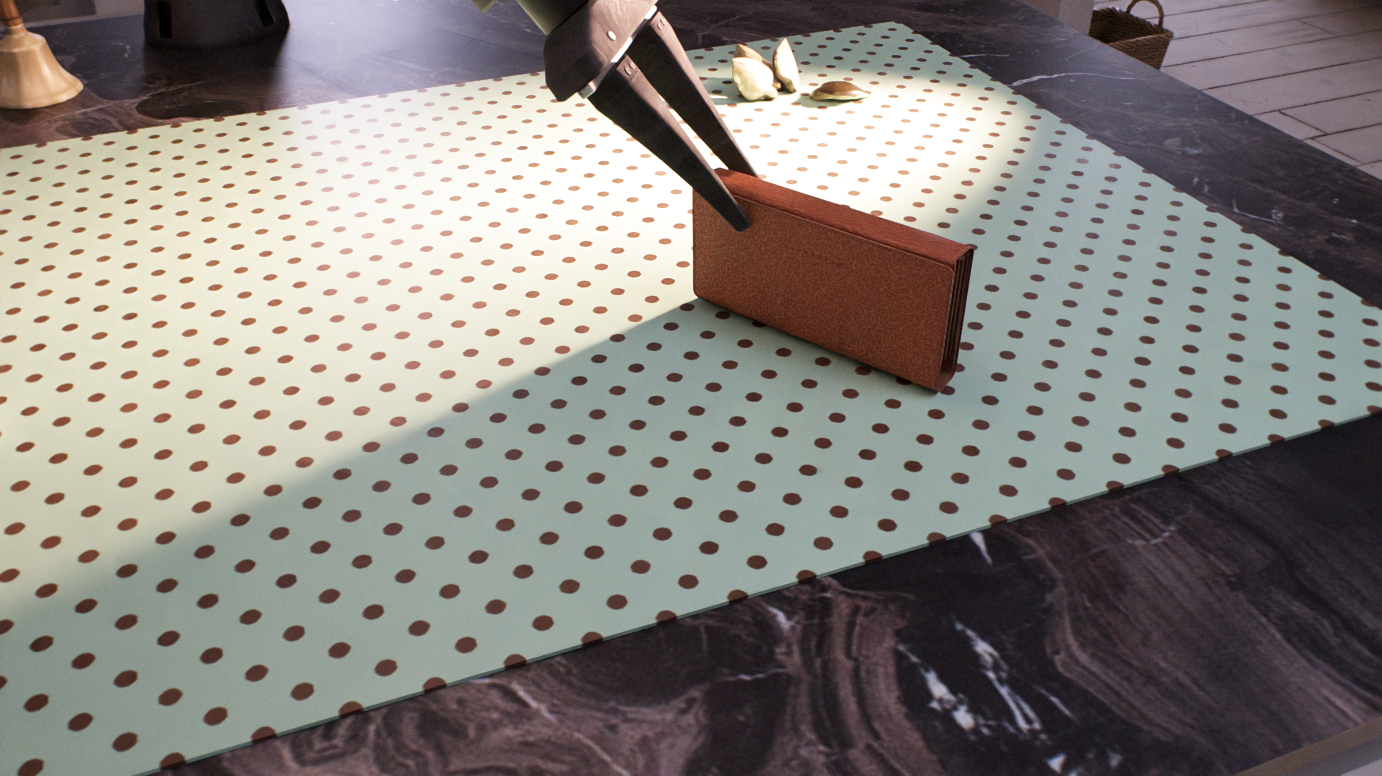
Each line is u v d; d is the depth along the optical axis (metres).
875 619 0.573
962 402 0.715
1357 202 0.936
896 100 1.115
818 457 0.673
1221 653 0.553
